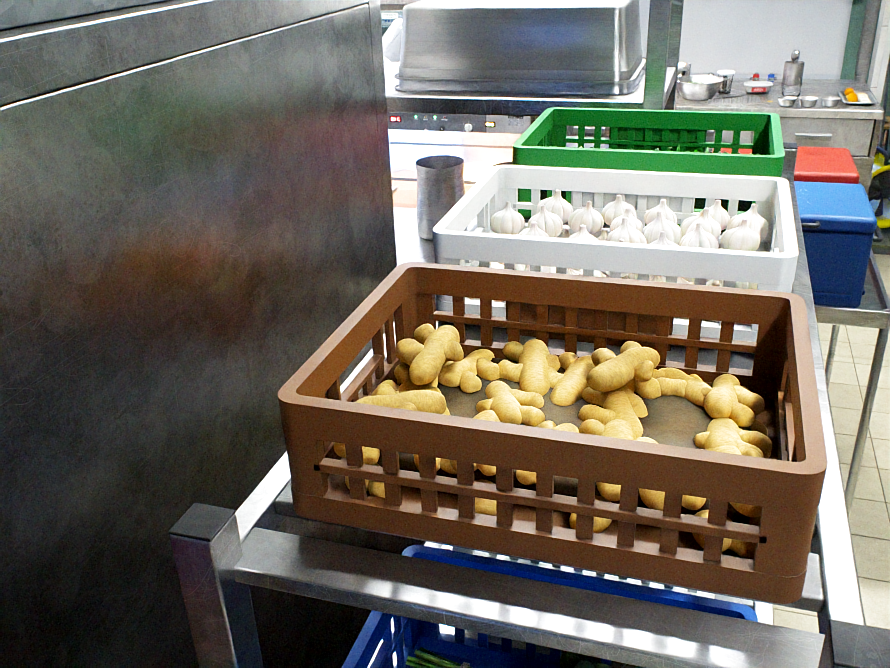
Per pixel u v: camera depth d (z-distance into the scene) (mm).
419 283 908
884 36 4319
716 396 747
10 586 907
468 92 1844
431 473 652
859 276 2217
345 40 1553
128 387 1061
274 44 1314
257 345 1360
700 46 5108
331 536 1729
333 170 1561
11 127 845
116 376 1037
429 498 663
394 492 671
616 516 612
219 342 1251
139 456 1097
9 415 881
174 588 1205
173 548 651
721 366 847
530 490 636
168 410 1147
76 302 958
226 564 660
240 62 1228
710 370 852
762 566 592
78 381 974
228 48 1195
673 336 851
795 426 645
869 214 2174
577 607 618
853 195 2316
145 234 1062
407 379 805
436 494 663
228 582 666
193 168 1145
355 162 1652
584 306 861
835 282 2240
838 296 2247
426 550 1024
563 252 953
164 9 1053
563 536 637
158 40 1048
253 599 1435
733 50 5067
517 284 873
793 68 4509
